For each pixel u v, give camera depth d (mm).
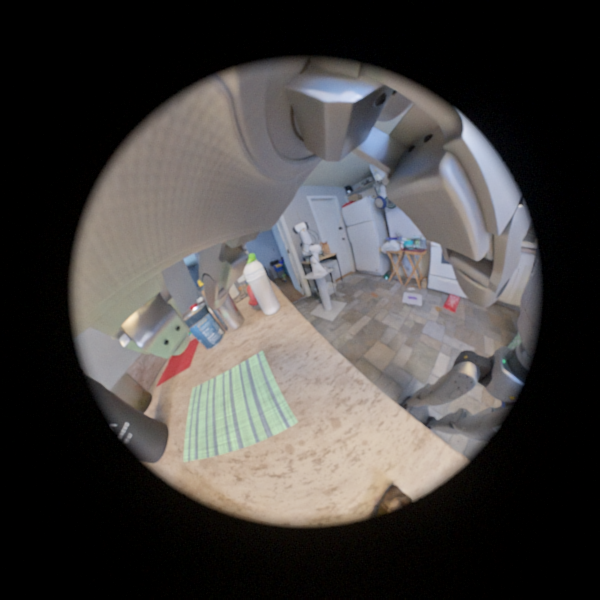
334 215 2274
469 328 332
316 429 54
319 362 130
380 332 998
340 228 2403
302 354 151
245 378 125
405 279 1629
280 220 1742
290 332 207
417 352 592
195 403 71
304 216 1904
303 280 2240
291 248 1965
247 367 146
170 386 87
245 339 223
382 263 1972
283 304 329
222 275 58
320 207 2075
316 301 2098
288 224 1826
